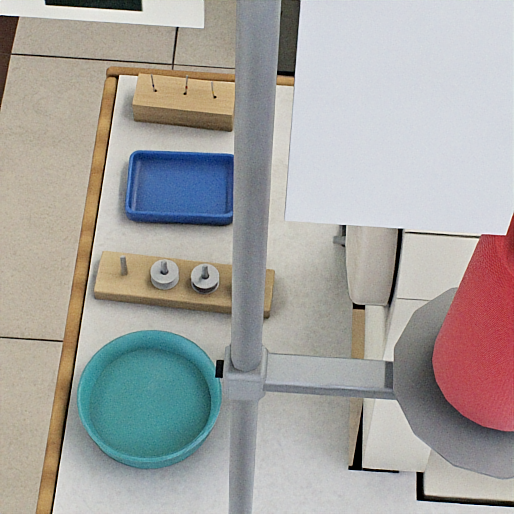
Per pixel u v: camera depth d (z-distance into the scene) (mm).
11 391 1750
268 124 420
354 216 464
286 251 992
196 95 1041
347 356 946
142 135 1046
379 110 414
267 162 438
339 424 917
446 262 708
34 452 1704
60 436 907
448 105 410
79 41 2077
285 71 2049
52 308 1819
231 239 996
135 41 2080
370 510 884
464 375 525
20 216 1898
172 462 886
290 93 1073
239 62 396
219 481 892
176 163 1027
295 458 902
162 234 996
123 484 889
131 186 1011
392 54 391
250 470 657
